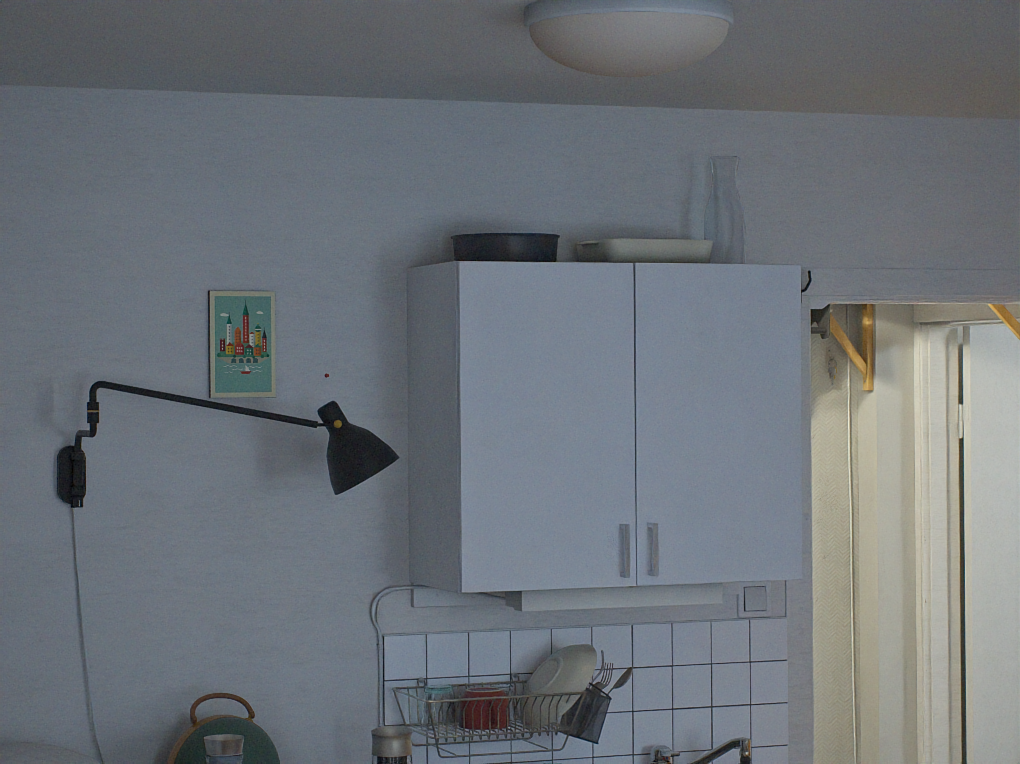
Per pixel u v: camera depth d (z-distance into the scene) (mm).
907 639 7457
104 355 5297
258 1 4120
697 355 5393
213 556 5379
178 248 5354
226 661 5388
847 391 7518
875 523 7434
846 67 5046
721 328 5413
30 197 5243
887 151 5957
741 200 5822
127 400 5314
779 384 5461
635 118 5728
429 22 4373
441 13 4268
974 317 7137
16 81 5166
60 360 5264
